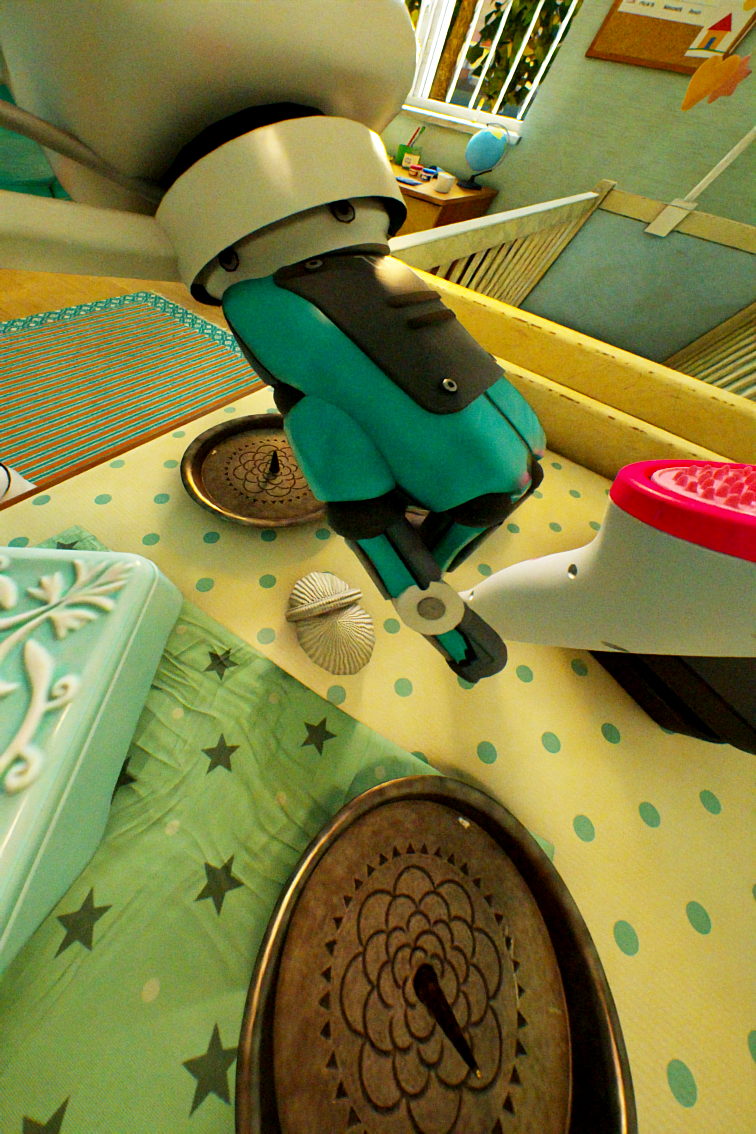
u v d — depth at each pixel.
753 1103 0.102
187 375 1.474
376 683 0.158
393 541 0.056
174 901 0.111
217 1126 0.089
